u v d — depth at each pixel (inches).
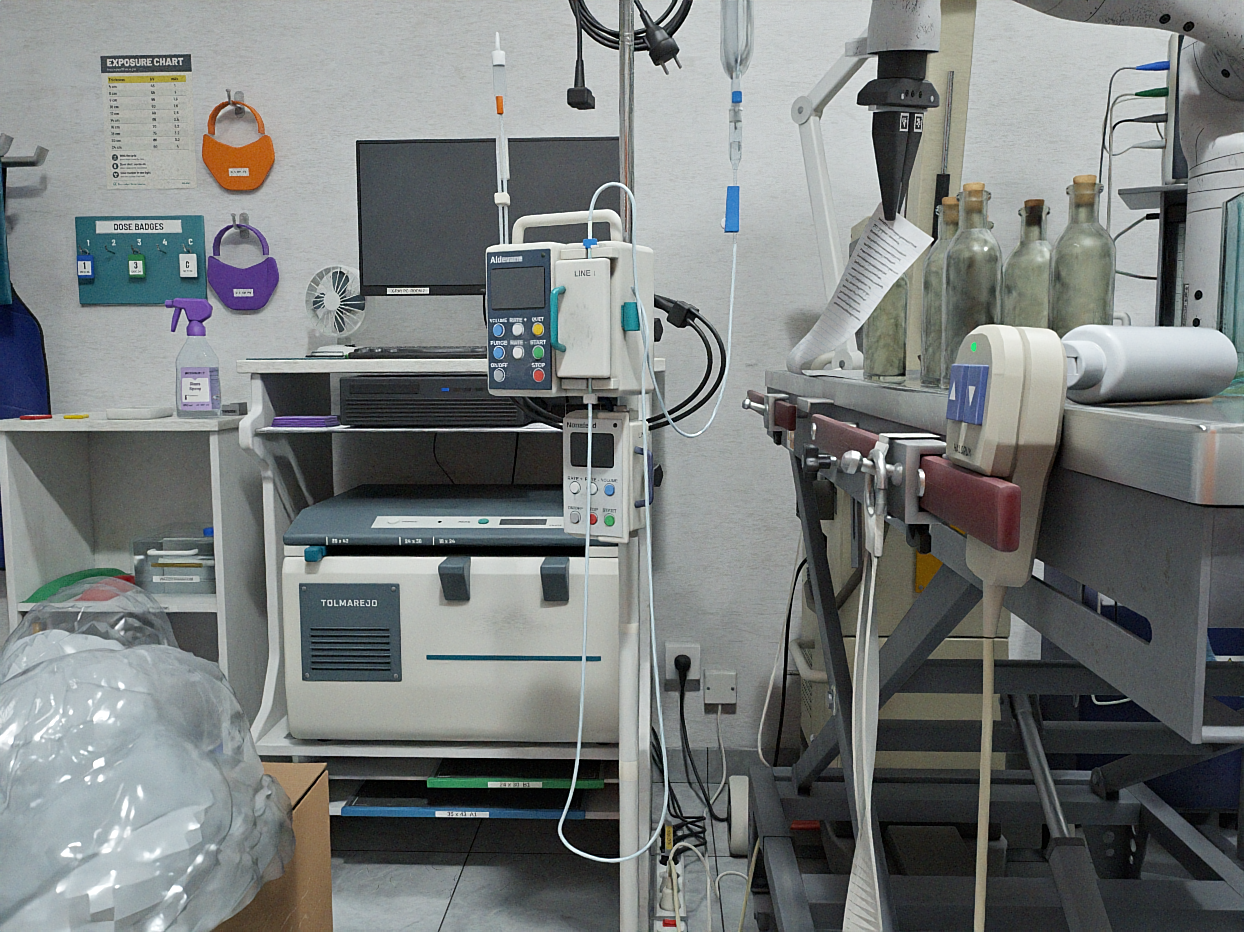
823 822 80.03
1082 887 47.80
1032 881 57.34
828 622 51.55
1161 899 55.38
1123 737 54.87
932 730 55.29
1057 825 50.56
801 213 93.28
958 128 68.88
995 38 91.09
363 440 97.08
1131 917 54.59
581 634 73.37
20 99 95.40
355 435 97.07
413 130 94.09
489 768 79.25
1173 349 26.53
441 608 73.67
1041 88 91.32
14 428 84.60
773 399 49.31
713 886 75.53
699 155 93.19
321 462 92.06
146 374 97.38
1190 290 36.96
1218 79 36.10
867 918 23.25
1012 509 16.82
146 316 96.85
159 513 97.91
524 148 82.78
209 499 97.56
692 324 48.14
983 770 19.39
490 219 83.44
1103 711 85.39
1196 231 36.59
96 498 98.04
